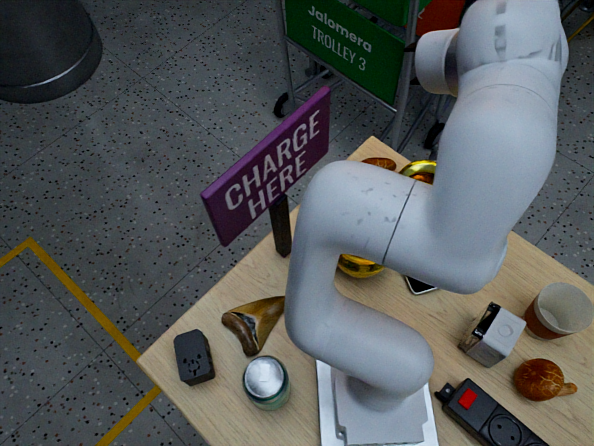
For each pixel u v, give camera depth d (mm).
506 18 407
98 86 2361
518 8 407
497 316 748
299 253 458
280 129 614
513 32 406
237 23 2514
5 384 1767
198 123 2245
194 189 2091
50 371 1779
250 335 824
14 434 1694
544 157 338
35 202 2090
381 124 2204
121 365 1777
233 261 1937
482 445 758
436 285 412
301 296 501
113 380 1755
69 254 1978
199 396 804
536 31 405
